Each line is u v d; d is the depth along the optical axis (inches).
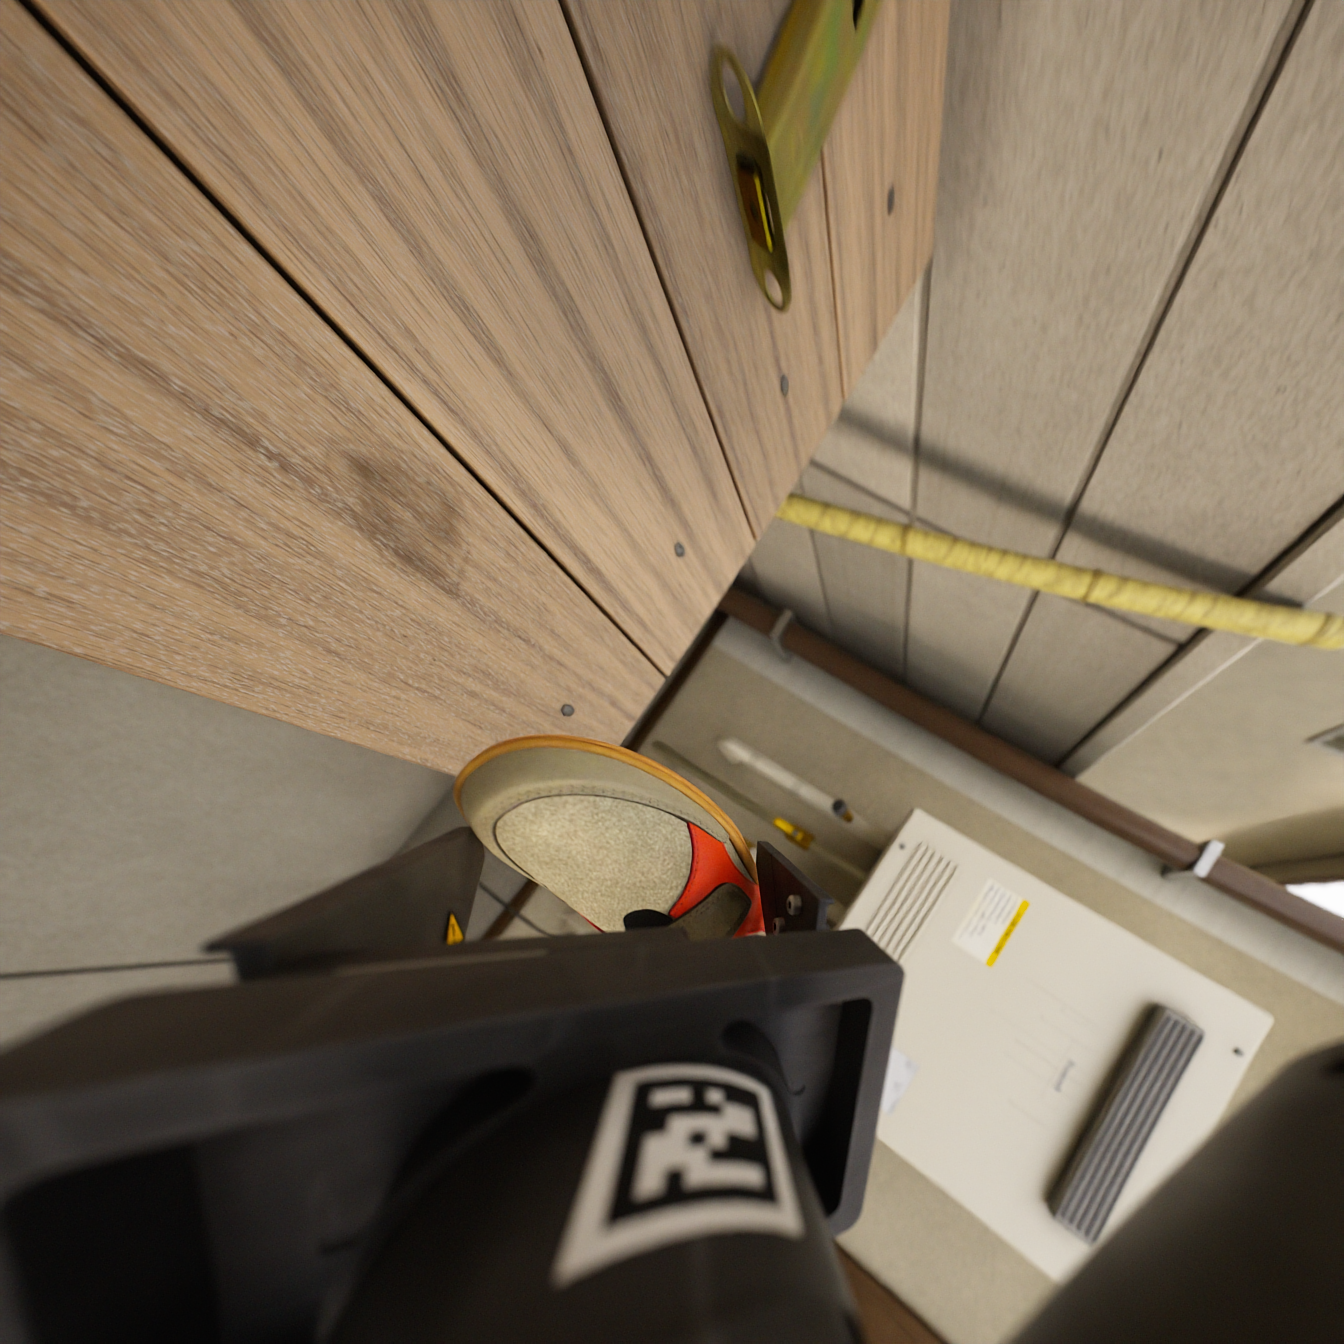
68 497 5.24
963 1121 23.37
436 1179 2.15
